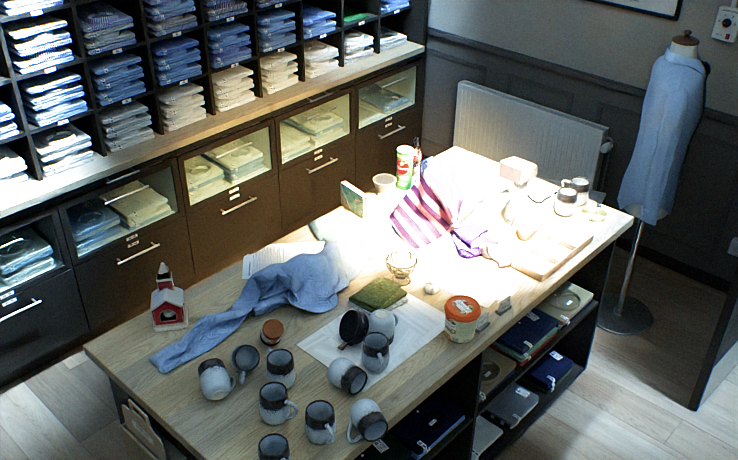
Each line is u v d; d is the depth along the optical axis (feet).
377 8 14.300
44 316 11.060
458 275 8.573
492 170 10.622
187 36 11.901
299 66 13.449
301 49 13.218
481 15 14.472
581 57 13.351
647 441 10.417
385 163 15.878
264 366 7.322
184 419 6.748
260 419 6.752
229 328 7.753
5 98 10.079
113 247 11.496
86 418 10.723
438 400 8.603
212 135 12.079
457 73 15.470
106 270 11.568
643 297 13.110
